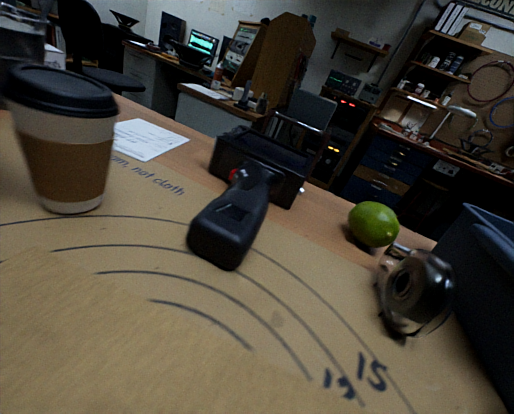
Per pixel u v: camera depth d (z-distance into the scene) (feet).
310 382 0.489
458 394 0.598
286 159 1.124
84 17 5.406
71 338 0.415
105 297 0.493
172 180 0.989
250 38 7.531
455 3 6.709
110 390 0.376
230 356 0.479
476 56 7.129
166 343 0.459
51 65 1.532
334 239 1.033
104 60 9.168
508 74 7.474
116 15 8.448
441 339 0.741
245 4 9.075
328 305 0.701
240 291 0.636
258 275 0.706
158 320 0.490
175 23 9.408
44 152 0.523
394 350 0.645
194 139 1.479
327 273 0.823
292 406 0.442
